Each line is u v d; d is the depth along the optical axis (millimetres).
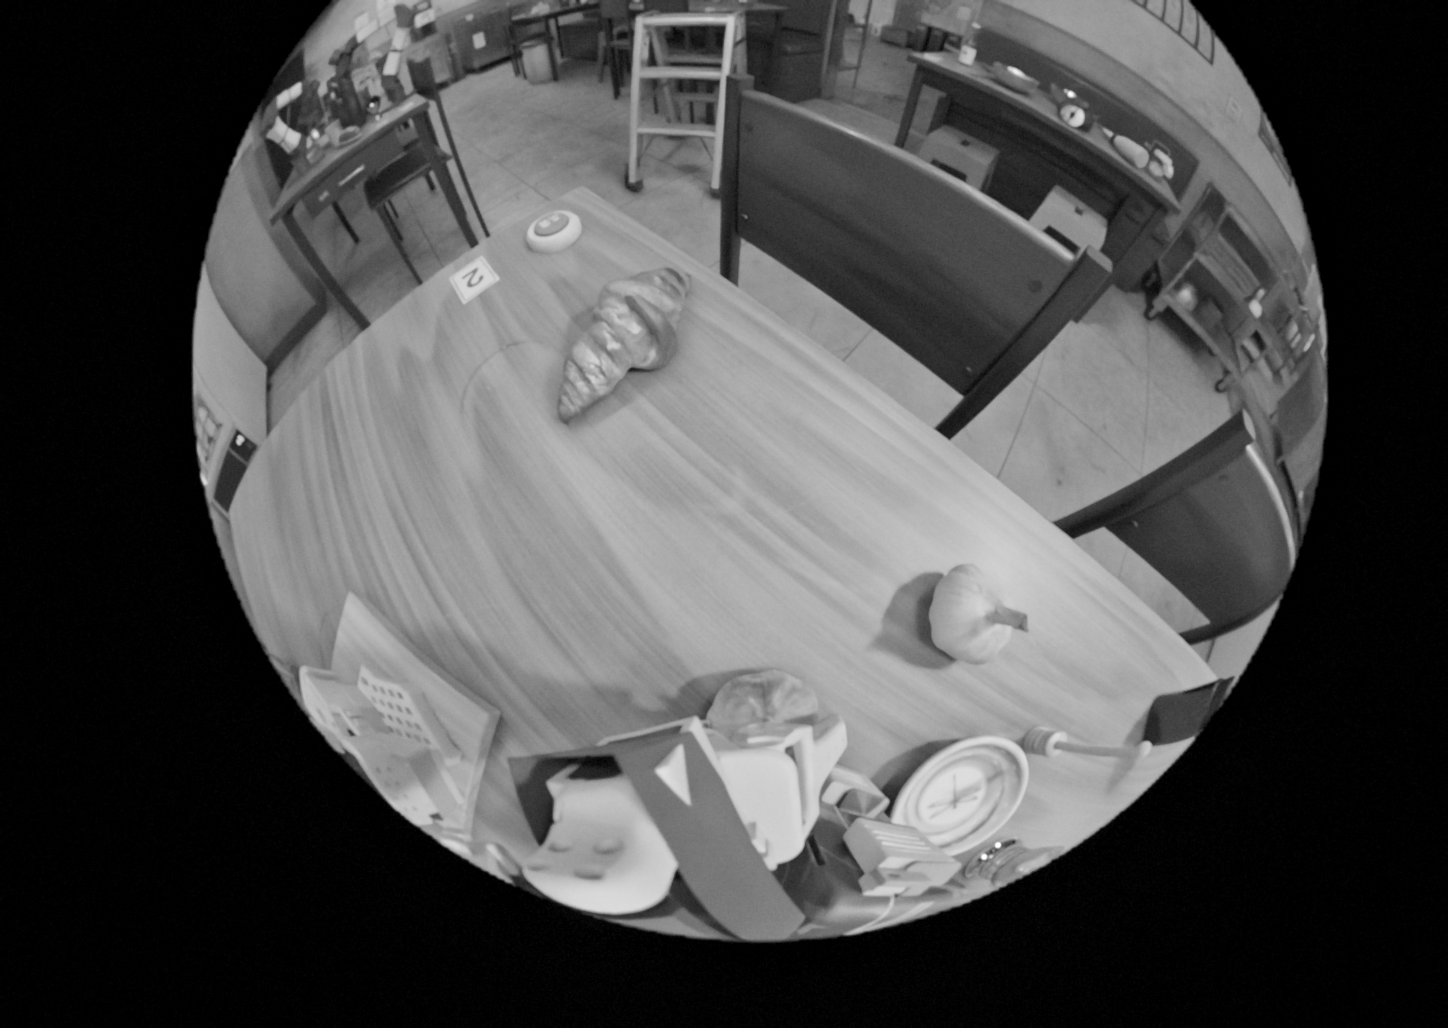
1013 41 1415
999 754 138
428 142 919
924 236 287
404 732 99
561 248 362
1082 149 981
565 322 311
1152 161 873
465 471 232
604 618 194
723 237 477
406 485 218
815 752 99
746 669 185
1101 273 194
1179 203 1285
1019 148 1609
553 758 56
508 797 112
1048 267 223
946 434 394
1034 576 216
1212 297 1249
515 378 278
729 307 330
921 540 232
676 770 52
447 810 58
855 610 207
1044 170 1586
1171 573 233
